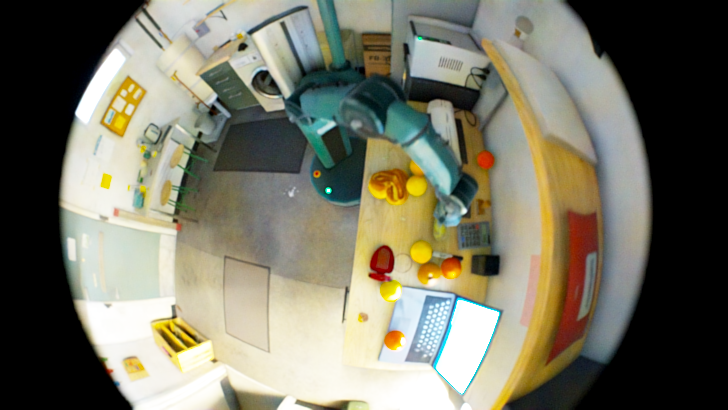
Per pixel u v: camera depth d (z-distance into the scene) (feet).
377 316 1.949
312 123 1.392
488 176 2.119
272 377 3.919
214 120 6.165
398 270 2.035
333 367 3.904
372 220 2.183
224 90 4.545
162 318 3.768
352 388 3.683
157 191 4.266
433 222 2.097
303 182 5.038
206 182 5.585
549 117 0.465
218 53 3.392
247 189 5.236
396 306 1.903
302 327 4.240
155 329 2.947
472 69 1.692
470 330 1.396
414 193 2.052
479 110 2.242
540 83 0.510
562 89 0.490
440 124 2.066
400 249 2.081
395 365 1.773
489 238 1.905
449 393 2.034
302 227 4.784
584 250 0.322
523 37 0.575
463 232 1.979
